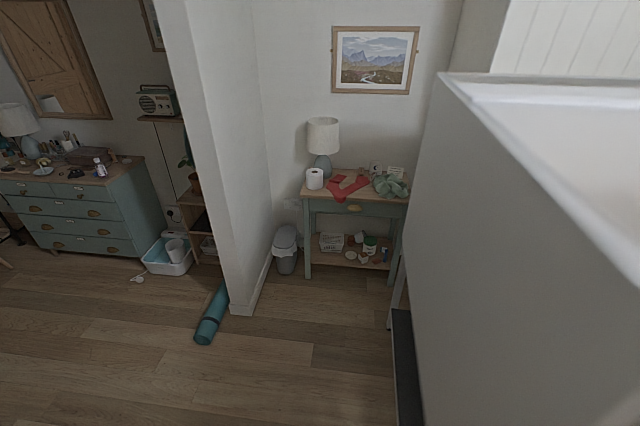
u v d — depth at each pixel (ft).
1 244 8.661
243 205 5.743
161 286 7.340
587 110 3.579
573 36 3.505
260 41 5.721
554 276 1.232
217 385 5.409
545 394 1.225
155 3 3.436
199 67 3.793
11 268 7.798
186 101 4.052
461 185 2.410
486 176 1.960
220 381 5.468
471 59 4.428
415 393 4.586
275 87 6.172
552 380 1.192
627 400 0.877
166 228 8.652
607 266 0.983
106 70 6.423
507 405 1.492
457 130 2.627
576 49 3.572
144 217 7.681
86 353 5.916
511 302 1.536
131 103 6.780
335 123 6.230
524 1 3.383
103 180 6.404
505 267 1.624
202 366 5.698
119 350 5.966
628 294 0.902
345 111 6.266
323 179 6.561
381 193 5.951
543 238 1.324
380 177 6.333
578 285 1.100
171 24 3.539
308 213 6.361
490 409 1.654
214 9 4.071
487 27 3.948
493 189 1.844
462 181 2.395
